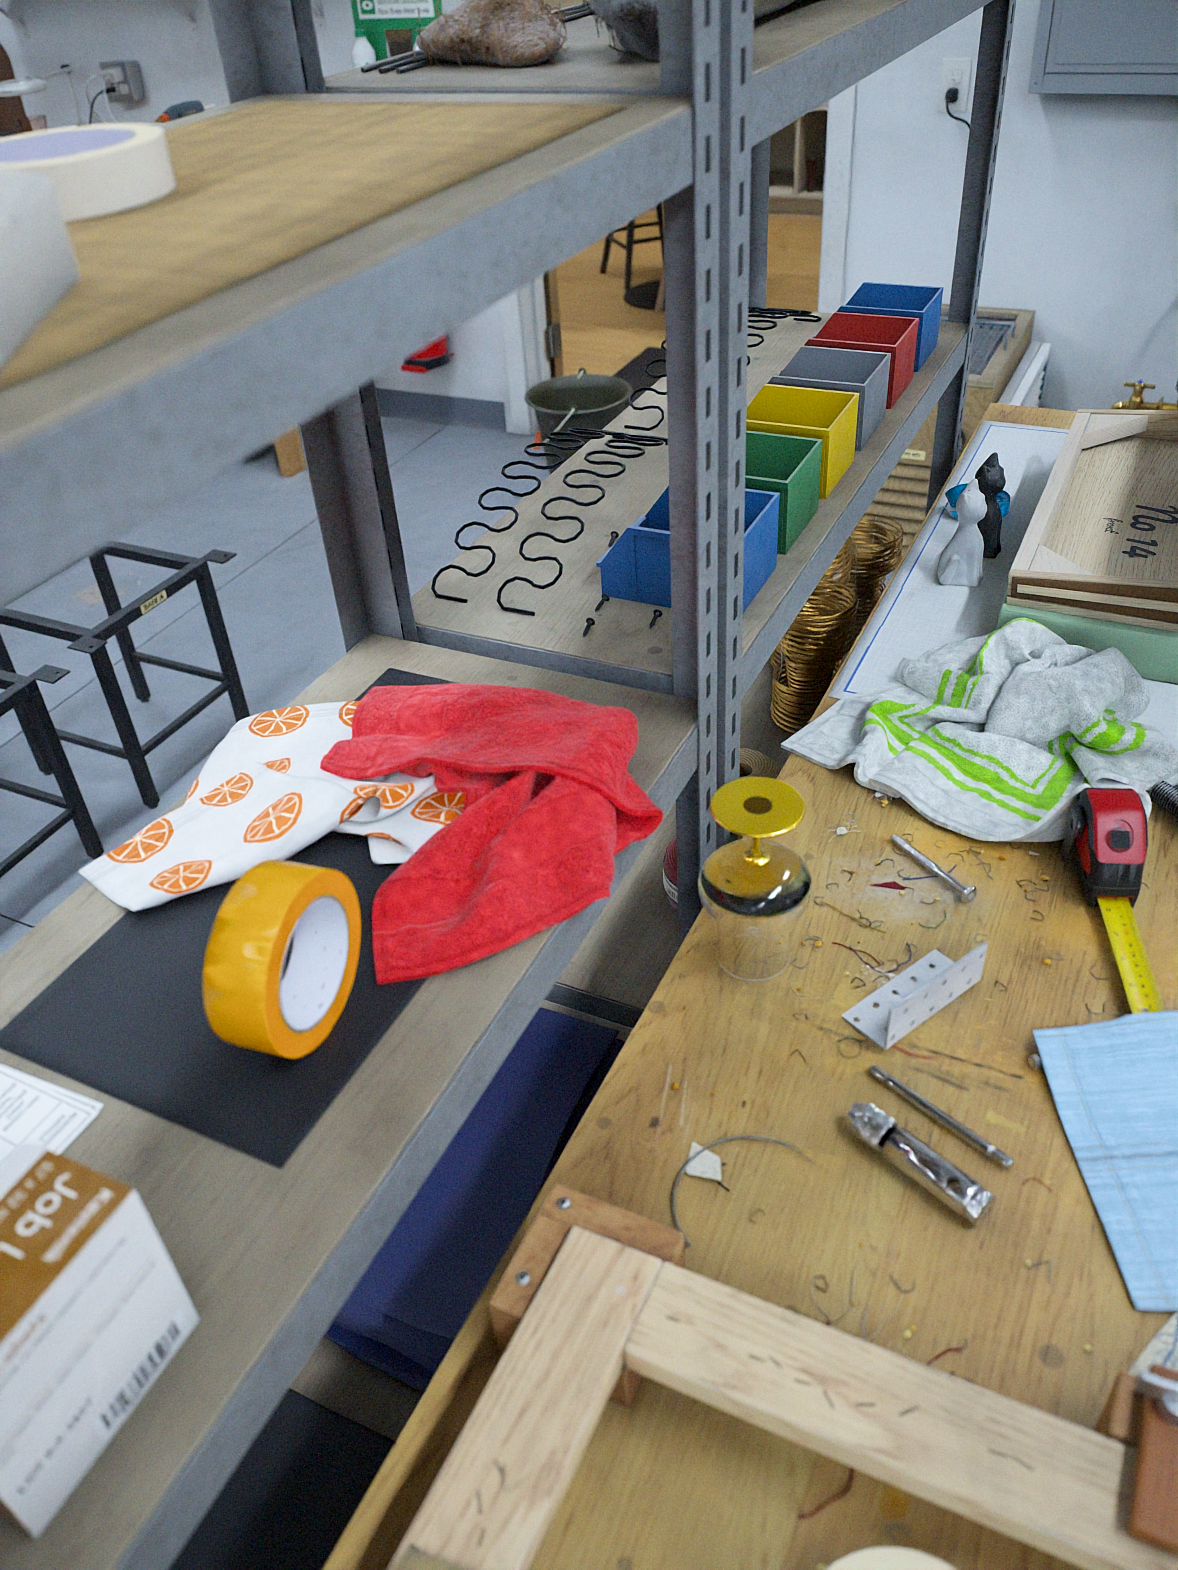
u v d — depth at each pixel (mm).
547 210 577
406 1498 630
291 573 3344
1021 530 1426
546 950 786
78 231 533
